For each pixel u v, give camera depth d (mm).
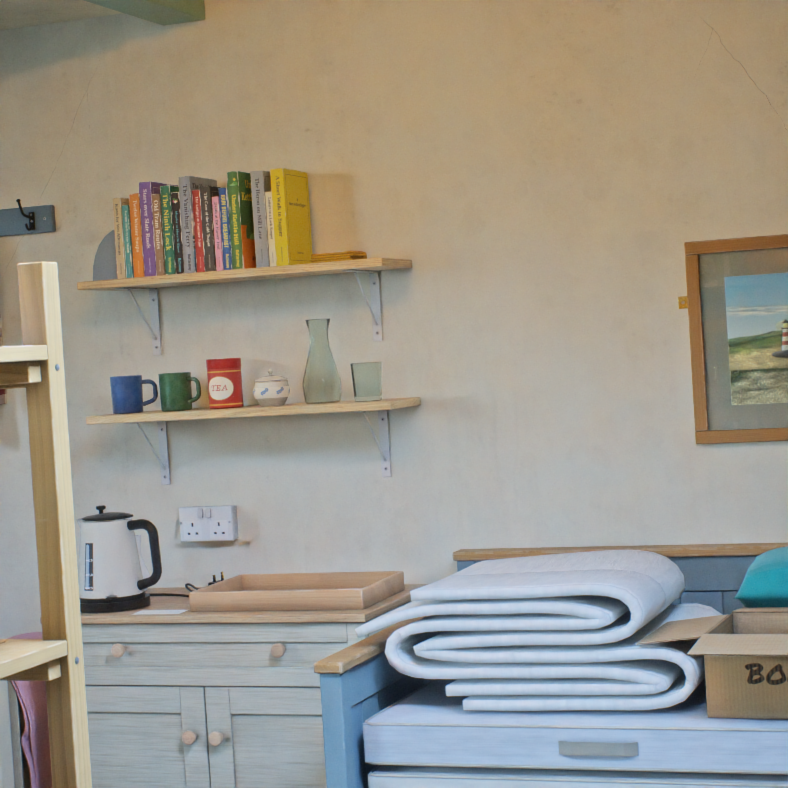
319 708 3958
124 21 4559
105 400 4627
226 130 4475
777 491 4048
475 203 4262
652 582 3552
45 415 1943
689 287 4074
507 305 4246
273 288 4451
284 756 4000
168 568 4586
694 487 4113
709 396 4079
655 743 3289
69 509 1963
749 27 4023
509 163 4229
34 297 1941
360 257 4249
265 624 3994
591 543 4202
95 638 4144
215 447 4525
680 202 4094
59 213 4649
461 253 4279
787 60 3998
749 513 4072
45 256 4669
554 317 4208
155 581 4204
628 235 4139
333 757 3438
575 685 3395
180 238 4329
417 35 4293
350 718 3462
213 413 4288
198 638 4053
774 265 4016
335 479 4417
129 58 4559
